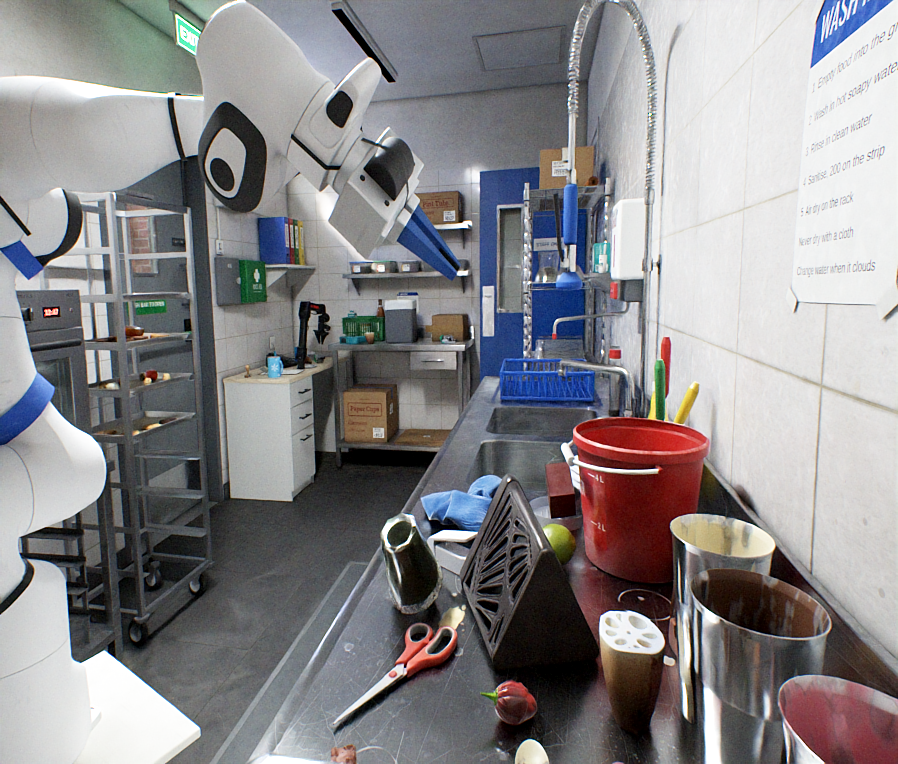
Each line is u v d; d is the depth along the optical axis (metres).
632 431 1.066
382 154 0.608
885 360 0.559
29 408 0.788
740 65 0.965
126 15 3.204
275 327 4.945
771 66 0.837
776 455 0.798
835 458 0.642
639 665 0.598
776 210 0.806
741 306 0.943
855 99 0.620
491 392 2.476
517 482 0.866
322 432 5.311
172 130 0.746
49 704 0.813
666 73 1.552
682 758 0.580
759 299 0.864
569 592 0.708
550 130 4.591
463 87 4.574
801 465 0.722
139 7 3.199
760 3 0.892
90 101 0.680
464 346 4.351
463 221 4.825
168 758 0.841
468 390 4.905
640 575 0.905
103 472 0.875
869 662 0.569
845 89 0.639
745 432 0.920
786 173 0.776
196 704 2.151
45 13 2.736
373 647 0.762
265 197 0.662
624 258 1.795
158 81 3.452
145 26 3.346
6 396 0.769
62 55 2.803
